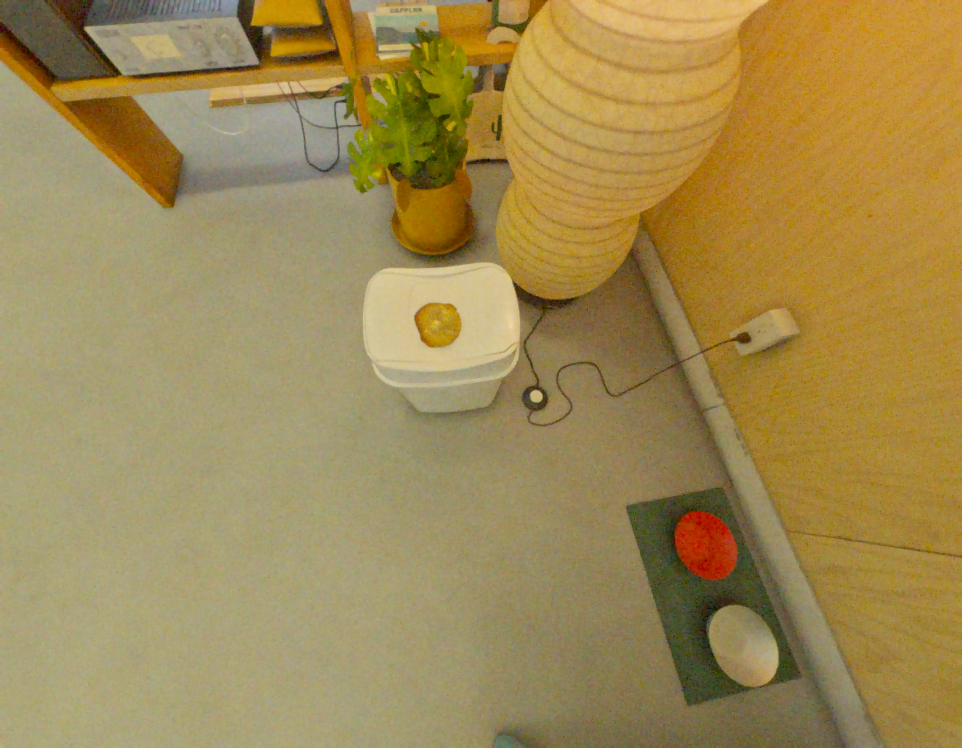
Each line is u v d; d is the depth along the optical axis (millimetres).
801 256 664
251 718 727
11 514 864
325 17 927
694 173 890
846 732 716
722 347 889
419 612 802
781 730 735
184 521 865
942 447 512
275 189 1284
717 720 739
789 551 781
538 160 585
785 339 718
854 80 545
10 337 1043
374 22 1003
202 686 746
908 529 567
